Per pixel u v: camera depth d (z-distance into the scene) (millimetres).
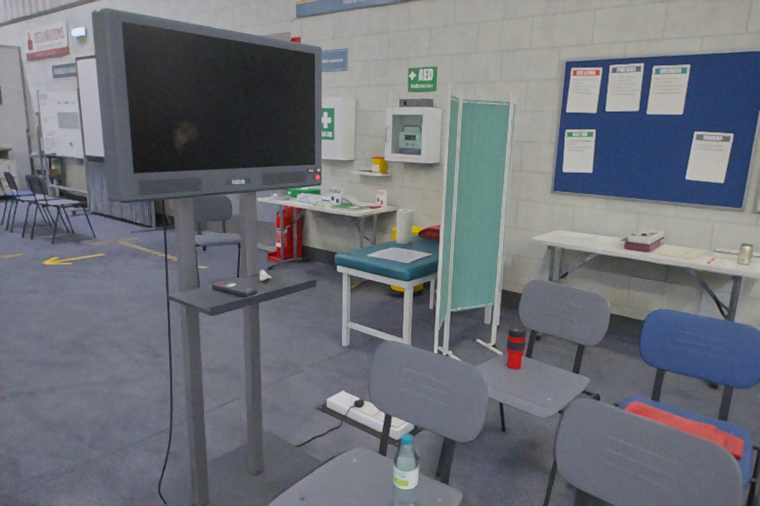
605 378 3245
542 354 3572
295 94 1920
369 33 4928
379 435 2575
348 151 5192
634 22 3560
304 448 2460
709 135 3385
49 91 9486
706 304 3563
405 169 4921
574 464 1352
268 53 1802
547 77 3977
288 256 5805
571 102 3883
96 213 8514
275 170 1907
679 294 3655
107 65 1426
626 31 3599
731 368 1916
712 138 3378
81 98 8023
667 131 3530
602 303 2216
